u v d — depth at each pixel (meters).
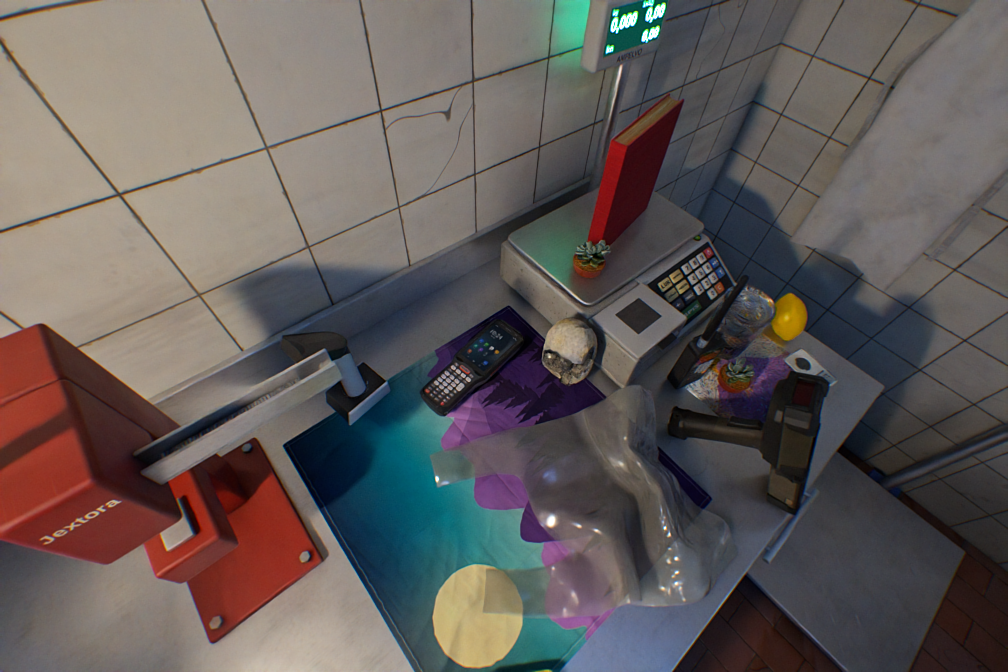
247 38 0.430
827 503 1.441
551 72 0.716
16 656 0.501
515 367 0.768
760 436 0.591
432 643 0.531
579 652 0.536
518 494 0.642
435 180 0.703
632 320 0.705
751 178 1.426
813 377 0.527
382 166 0.622
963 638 1.320
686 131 1.152
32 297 0.452
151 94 0.411
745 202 1.482
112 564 0.560
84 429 0.315
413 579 0.569
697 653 1.256
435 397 0.684
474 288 0.870
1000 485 1.323
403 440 0.678
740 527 0.634
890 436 1.506
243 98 0.460
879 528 1.404
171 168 0.458
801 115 1.232
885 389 1.438
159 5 0.378
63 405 0.321
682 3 0.818
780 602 1.264
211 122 0.455
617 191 0.661
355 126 0.559
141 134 0.424
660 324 0.704
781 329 0.817
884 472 1.592
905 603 1.283
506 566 0.585
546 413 0.720
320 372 0.414
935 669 1.270
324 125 0.532
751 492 0.665
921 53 0.998
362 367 0.720
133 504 0.327
